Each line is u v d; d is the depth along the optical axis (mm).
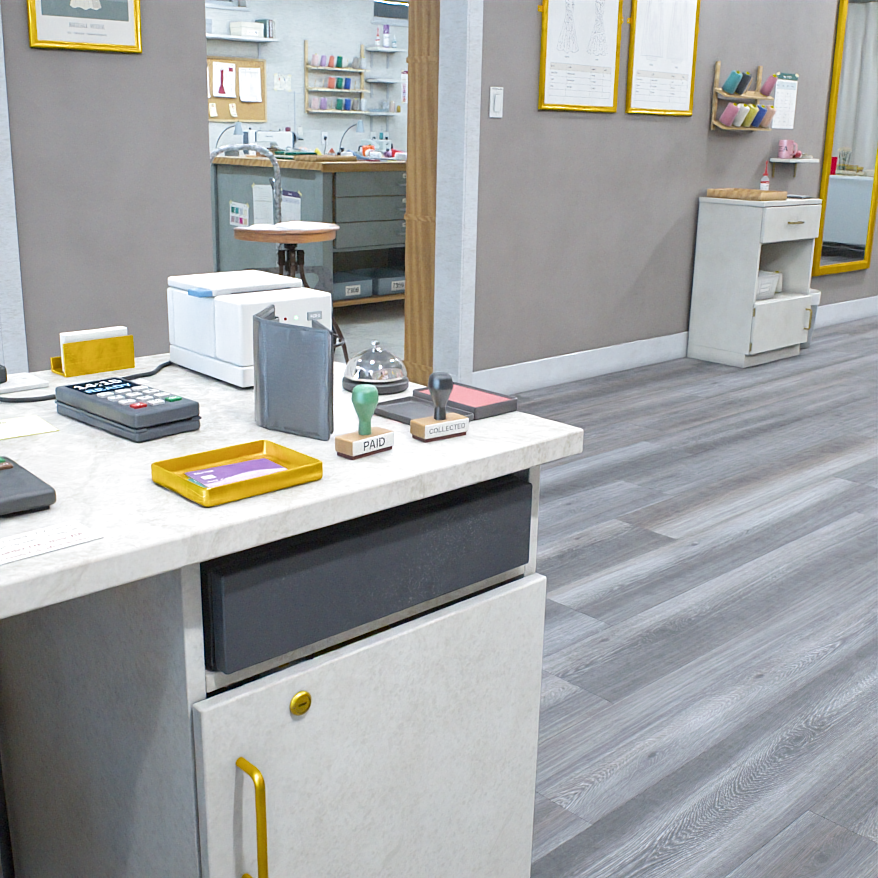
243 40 9091
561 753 1988
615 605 2614
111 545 854
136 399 1171
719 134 5323
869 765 1963
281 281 1433
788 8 5507
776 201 5104
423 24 4351
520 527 1222
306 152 6205
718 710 2146
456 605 1190
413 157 4532
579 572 2805
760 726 2090
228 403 1292
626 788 1884
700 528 3133
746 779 1916
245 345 1339
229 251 6746
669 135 5047
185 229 3430
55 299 3185
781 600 2659
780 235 5179
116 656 1074
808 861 1698
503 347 4576
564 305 4790
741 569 2844
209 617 980
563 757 1975
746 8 5253
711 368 5256
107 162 3203
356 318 6391
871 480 3601
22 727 1323
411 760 1176
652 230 5115
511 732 1291
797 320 5471
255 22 9167
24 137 3018
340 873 1137
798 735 2060
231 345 1351
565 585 2725
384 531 1076
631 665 2322
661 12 4797
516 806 1332
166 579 963
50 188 3102
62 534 871
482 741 1256
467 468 1098
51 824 1310
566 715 2118
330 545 1032
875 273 6828
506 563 1219
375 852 1168
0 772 1382
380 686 1117
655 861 1694
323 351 1120
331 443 1140
